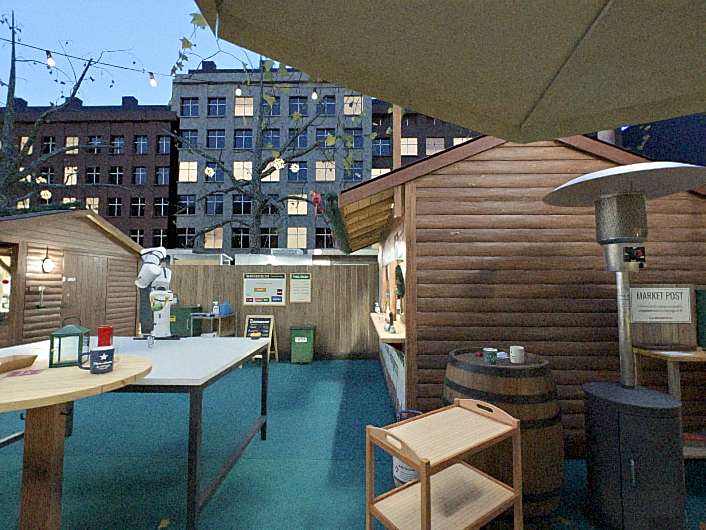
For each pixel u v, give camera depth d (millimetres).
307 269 6060
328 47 1068
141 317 9107
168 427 3113
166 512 1949
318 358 5964
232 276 6087
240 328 6030
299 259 9201
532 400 1709
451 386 1953
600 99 1389
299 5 939
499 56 1184
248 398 3916
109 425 3154
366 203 3240
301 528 1823
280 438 2895
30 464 1188
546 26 1097
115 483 2232
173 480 2268
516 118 1542
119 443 2796
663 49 1156
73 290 5661
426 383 2627
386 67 1164
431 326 2650
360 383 4526
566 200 2312
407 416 2606
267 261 9220
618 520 1762
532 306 2630
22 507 1175
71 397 1042
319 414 3435
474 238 2673
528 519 1673
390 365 3864
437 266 2667
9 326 4665
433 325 2647
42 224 5084
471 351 2288
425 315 2649
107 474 2338
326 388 4303
